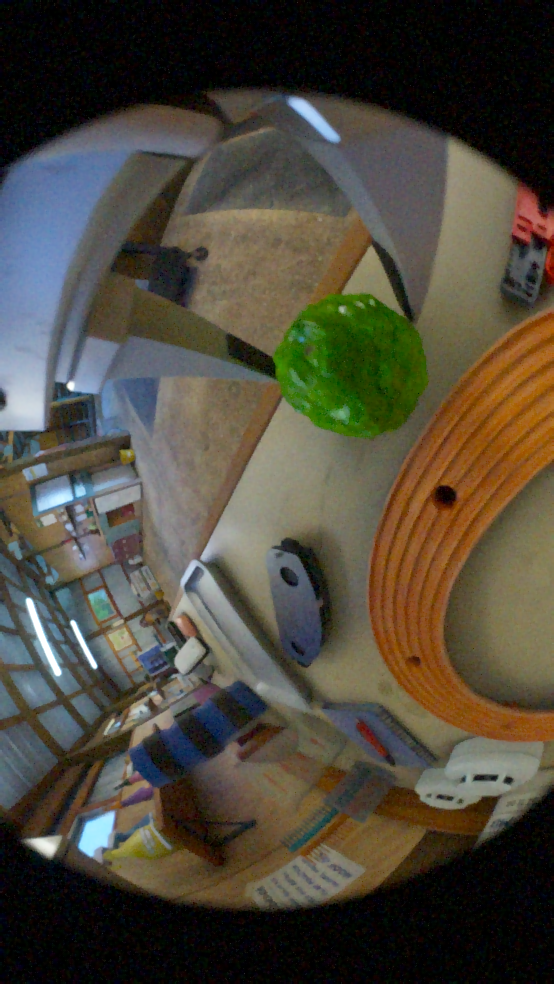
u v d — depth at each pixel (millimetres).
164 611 5810
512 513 64
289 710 318
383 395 59
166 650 1149
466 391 56
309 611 157
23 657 1700
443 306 57
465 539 70
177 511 2724
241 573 253
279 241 735
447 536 75
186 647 528
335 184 374
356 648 159
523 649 58
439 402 78
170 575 4230
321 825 108
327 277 87
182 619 531
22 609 2546
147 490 3465
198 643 525
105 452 3237
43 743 805
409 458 79
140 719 1556
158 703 2212
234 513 223
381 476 111
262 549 209
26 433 7171
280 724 401
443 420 66
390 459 104
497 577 73
